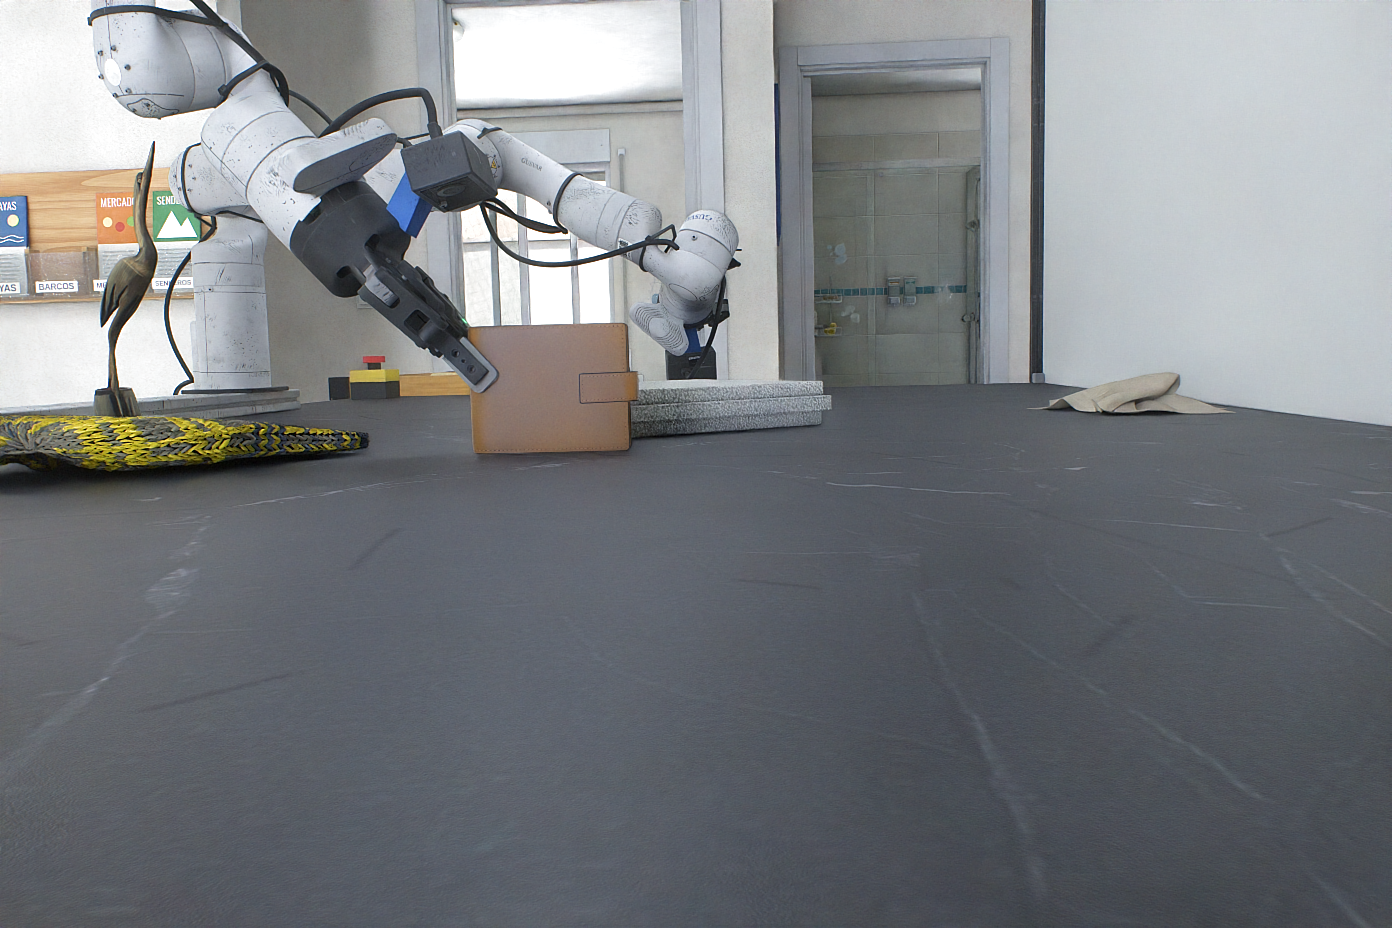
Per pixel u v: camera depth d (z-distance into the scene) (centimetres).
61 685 22.4
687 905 12.8
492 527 41.9
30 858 14.5
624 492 51.5
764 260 314.8
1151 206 129.3
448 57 318.5
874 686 20.9
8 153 214.2
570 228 121.2
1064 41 168.6
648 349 664.7
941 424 91.7
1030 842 14.2
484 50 529.0
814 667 22.3
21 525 45.6
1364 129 81.3
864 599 28.2
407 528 42.1
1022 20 393.3
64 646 25.5
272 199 72.0
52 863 14.3
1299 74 91.5
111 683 22.4
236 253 139.8
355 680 22.2
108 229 212.3
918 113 639.6
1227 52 106.3
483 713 19.9
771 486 52.4
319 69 317.7
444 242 319.4
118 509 49.9
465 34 502.1
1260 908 12.4
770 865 13.8
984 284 407.3
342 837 14.9
